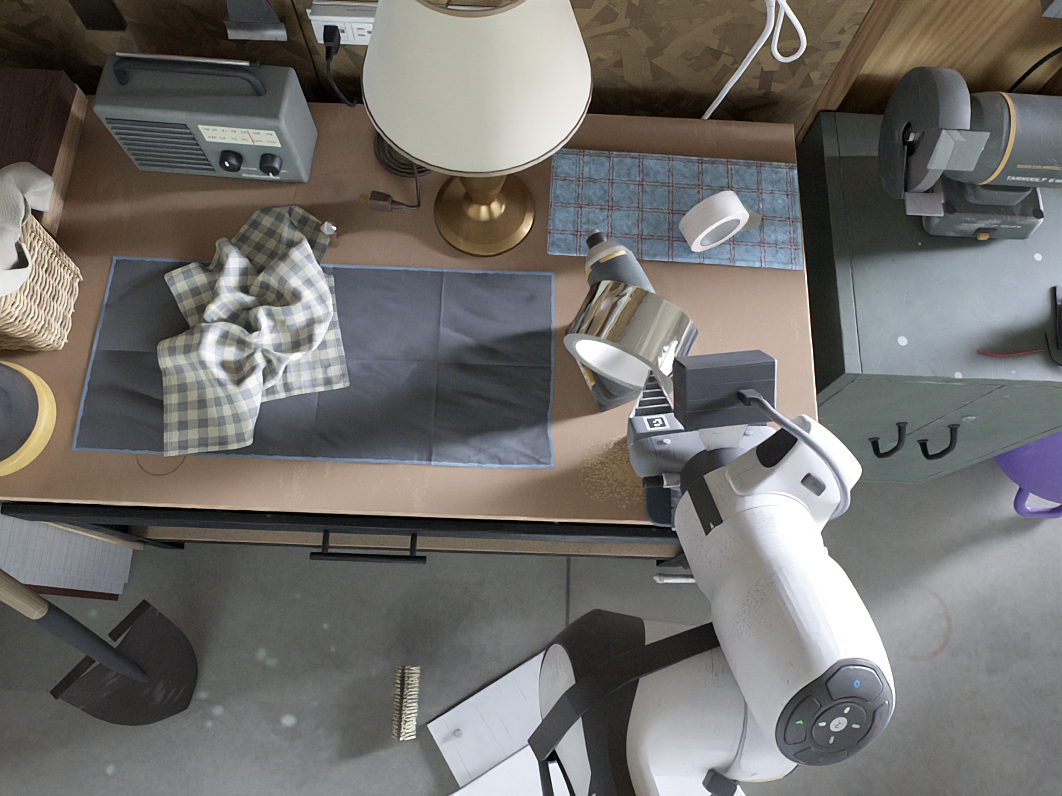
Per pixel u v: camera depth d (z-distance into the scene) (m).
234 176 1.120
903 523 1.863
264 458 1.016
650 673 0.472
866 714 0.422
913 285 1.160
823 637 0.422
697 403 0.548
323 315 1.061
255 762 1.673
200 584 1.777
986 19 1.163
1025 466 1.698
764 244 1.122
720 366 0.542
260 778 1.664
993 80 1.289
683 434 0.618
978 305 1.153
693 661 0.489
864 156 1.223
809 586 0.448
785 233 1.129
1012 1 1.127
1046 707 1.749
